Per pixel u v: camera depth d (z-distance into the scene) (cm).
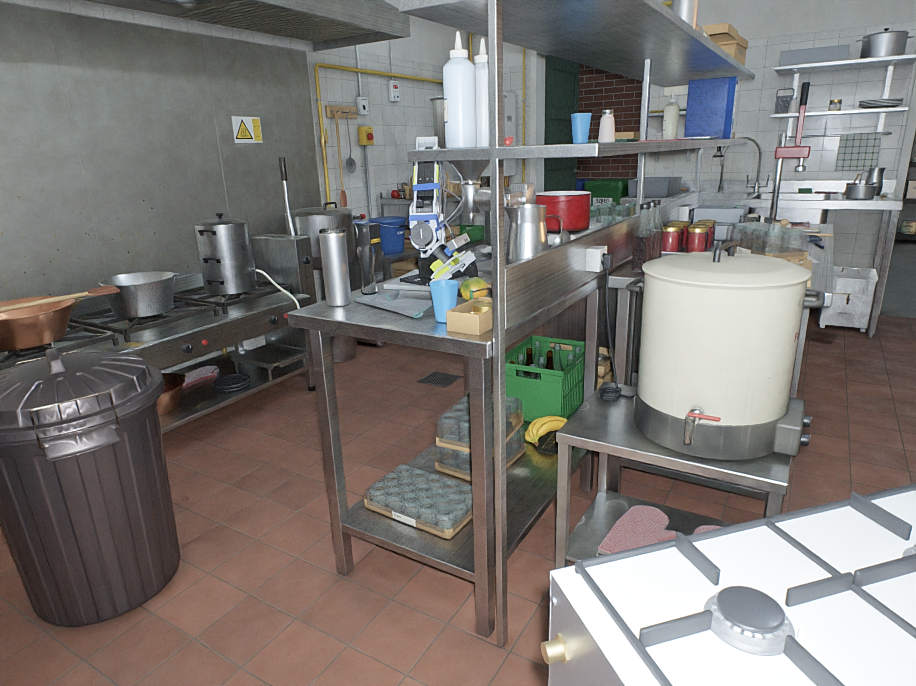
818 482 232.8
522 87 539.6
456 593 181.5
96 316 275.1
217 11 298.2
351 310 165.0
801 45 425.1
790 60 397.7
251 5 289.9
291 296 313.9
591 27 147.2
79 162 280.1
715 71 250.9
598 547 174.1
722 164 453.8
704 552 67.3
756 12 433.7
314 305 172.0
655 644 54.2
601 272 191.2
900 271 584.1
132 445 169.6
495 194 124.1
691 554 64.3
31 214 266.0
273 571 194.0
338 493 181.5
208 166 338.5
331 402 173.2
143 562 179.3
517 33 151.5
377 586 185.6
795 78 432.0
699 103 257.7
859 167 422.9
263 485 244.9
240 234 304.9
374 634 167.2
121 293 262.1
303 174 400.5
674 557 66.6
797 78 431.3
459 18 131.7
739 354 135.3
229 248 302.1
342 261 166.2
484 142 140.3
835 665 52.3
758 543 68.4
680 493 228.9
